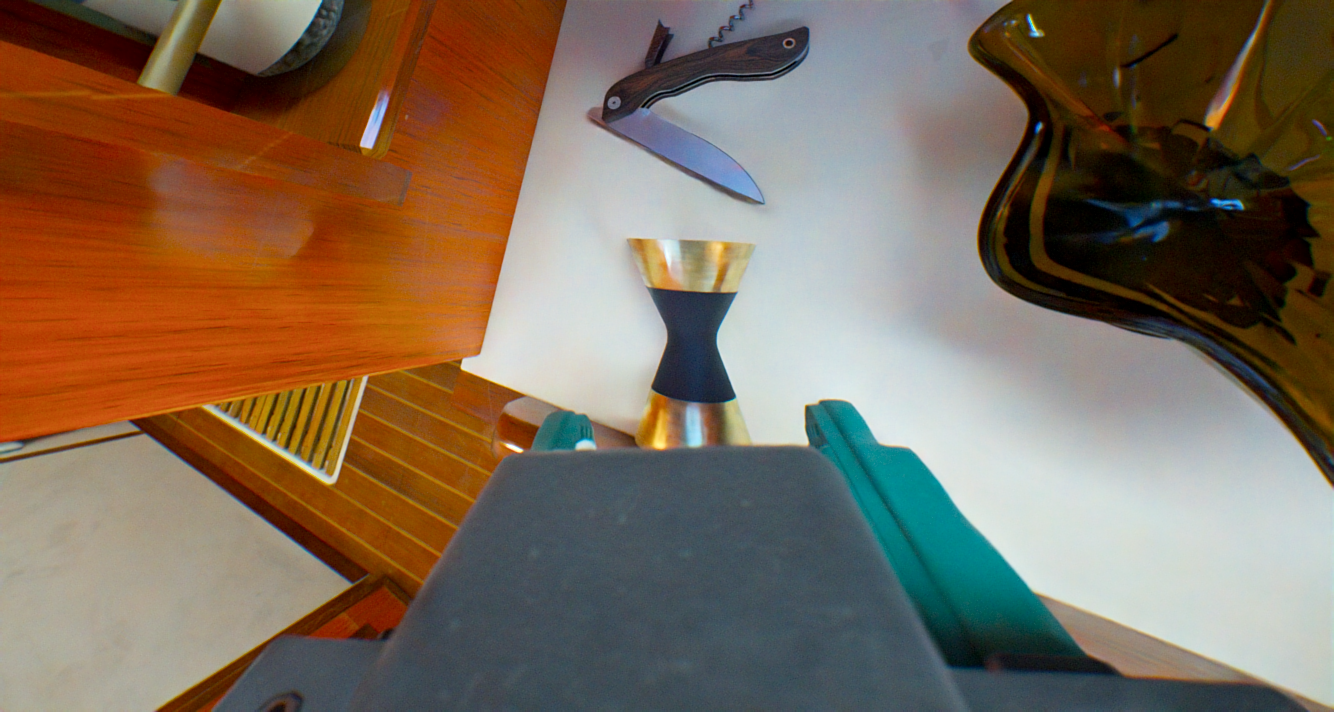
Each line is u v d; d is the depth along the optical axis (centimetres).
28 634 83.9
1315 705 13.7
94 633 86.5
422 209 22.5
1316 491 15.0
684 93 27.9
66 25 11.6
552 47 32.1
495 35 26.6
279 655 5.4
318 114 13.1
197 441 148.3
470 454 114.4
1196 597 15.2
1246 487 15.5
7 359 11.1
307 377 17.8
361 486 122.4
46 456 130.9
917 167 22.1
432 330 23.6
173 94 8.6
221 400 15.2
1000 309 19.3
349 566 114.6
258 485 134.4
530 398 25.2
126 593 95.7
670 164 26.7
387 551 114.2
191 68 13.9
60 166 11.7
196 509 123.1
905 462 8.8
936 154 22.0
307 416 136.1
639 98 26.8
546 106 31.3
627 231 26.4
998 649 5.4
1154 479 16.3
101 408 12.6
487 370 26.8
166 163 13.5
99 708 75.2
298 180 10.4
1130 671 13.4
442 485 114.5
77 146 11.9
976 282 19.9
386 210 20.6
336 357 18.8
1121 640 14.8
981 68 22.5
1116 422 17.1
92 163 12.2
